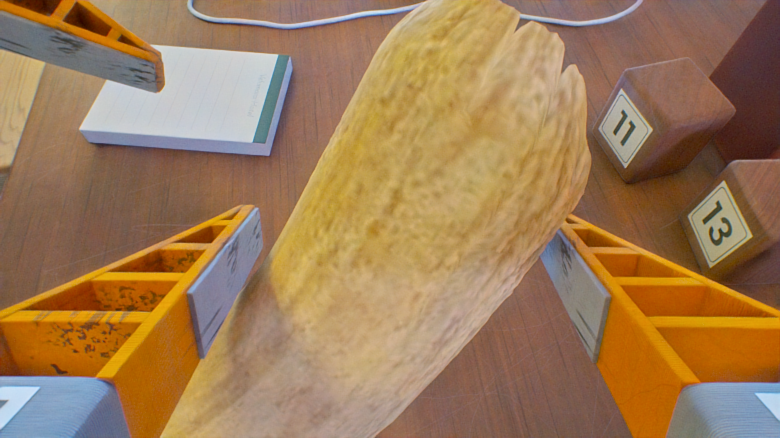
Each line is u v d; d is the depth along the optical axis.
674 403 0.066
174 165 0.388
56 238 0.350
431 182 0.093
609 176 0.401
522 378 0.310
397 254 0.098
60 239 0.349
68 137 0.399
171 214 0.364
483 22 0.086
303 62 0.459
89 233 0.353
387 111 0.093
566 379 0.311
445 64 0.087
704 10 0.528
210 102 0.405
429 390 0.304
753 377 0.081
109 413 0.064
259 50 0.465
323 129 0.415
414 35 0.091
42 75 0.435
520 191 0.091
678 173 0.405
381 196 0.096
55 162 0.385
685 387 0.065
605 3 0.528
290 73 0.446
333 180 0.102
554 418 0.298
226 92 0.411
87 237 0.351
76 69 0.135
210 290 0.094
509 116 0.086
